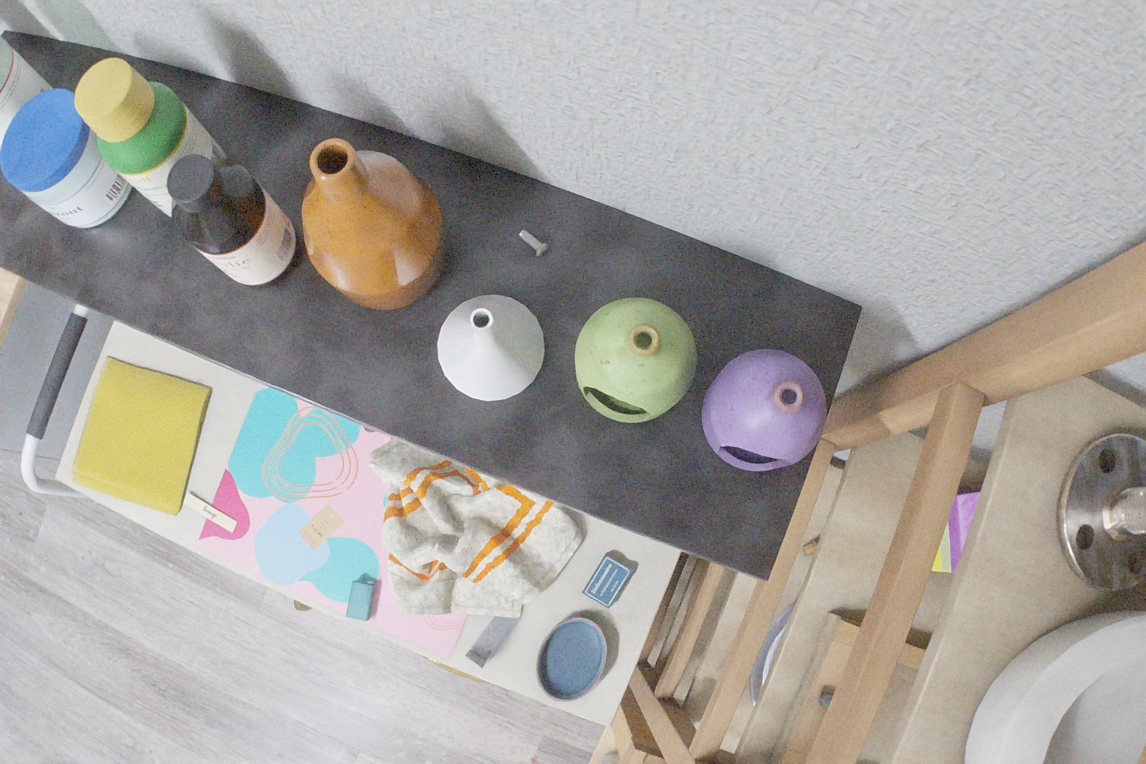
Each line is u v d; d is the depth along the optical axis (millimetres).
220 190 484
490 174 617
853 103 370
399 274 533
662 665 1425
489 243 610
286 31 511
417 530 1043
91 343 1386
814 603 792
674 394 537
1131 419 492
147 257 611
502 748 1848
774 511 585
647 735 1355
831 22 320
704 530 584
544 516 1042
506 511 1051
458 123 569
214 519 1067
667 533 584
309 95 609
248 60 578
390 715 1858
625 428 593
